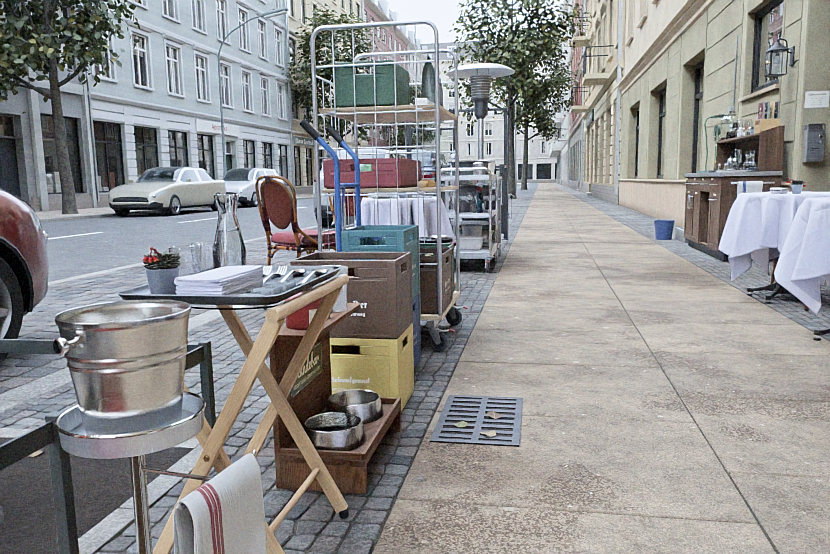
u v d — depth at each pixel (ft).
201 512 3.439
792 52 21.645
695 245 26.725
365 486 6.283
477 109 26.086
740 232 15.181
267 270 5.716
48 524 5.820
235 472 3.778
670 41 42.120
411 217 16.847
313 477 5.666
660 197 45.156
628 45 64.361
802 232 11.769
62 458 5.122
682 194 38.125
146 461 7.125
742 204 15.195
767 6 25.157
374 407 7.294
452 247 13.100
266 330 4.379
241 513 3.790
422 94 11.953
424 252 12.491
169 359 3.635
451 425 7.987
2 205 11.000
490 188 20.590
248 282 4.807
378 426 7.119
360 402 7.789
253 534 3.908
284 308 4.354
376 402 7.336
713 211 23.283
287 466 6.398
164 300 4.055
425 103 11.039
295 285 4.955
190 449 7.416
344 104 11.075
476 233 22.712
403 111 10.835
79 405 3.624
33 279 11.664
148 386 3.567
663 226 30.455
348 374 8.344
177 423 3.602
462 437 7.605
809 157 20.871
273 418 5.915
